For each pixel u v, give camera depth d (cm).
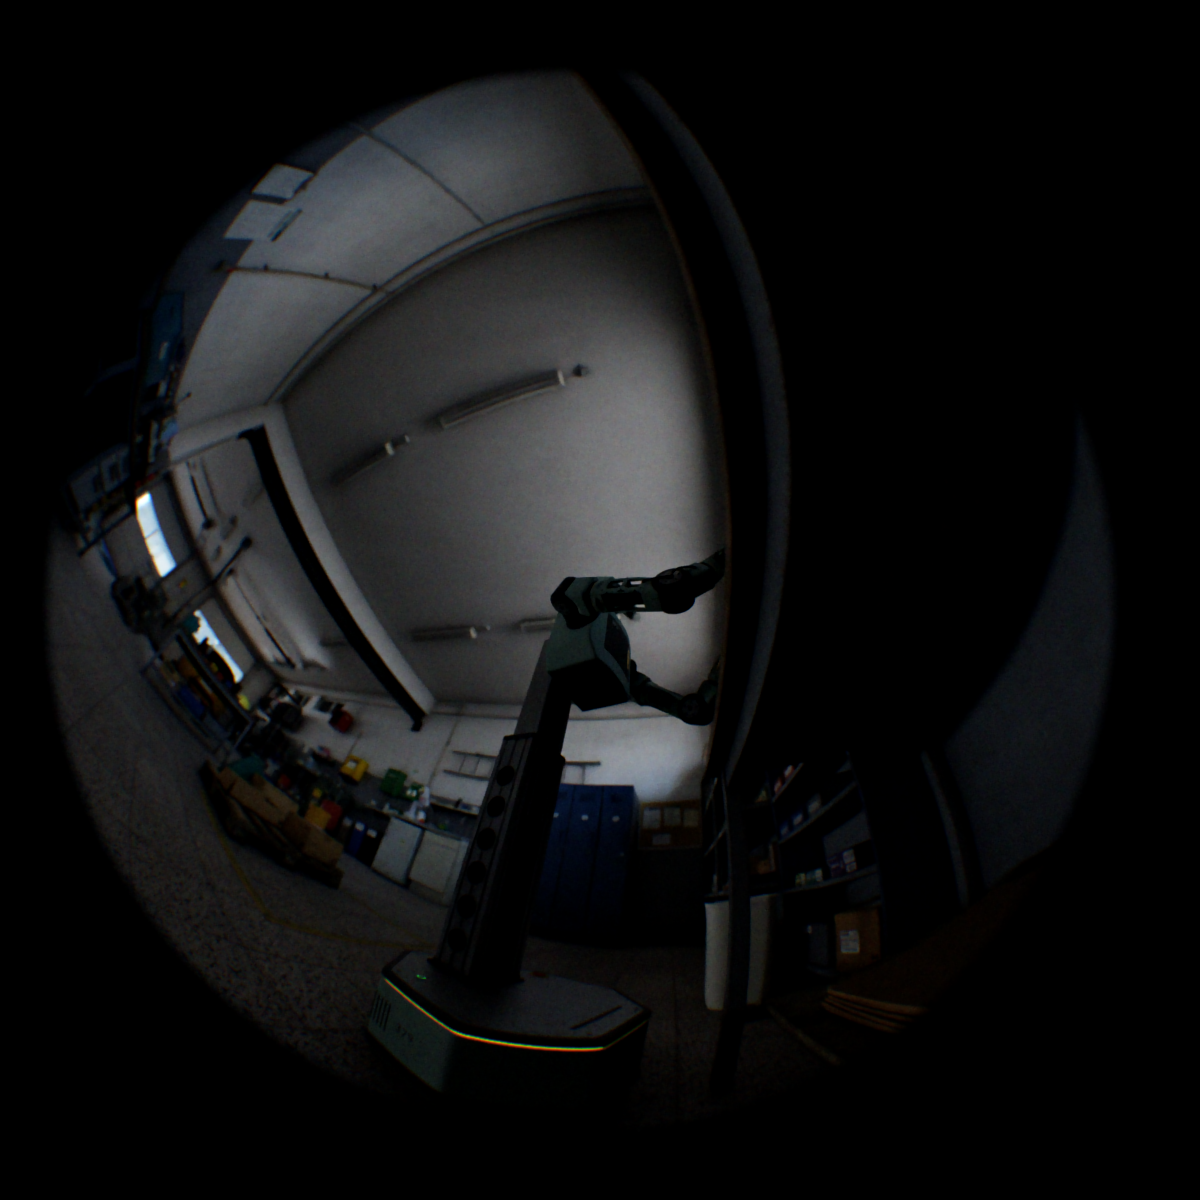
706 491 258.9
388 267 115.2
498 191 68.7
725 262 14.4
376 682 558.1
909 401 16.2
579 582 89.4
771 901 60.9
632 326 182.4
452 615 397.8
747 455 26.4
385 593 395.4
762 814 131.7
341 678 594.9
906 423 17.9
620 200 94.8
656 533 292.0
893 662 38.1
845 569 30.9
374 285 129.5
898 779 45.0
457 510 305.8
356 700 588.1
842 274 10.4
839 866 48.1
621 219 114.1
